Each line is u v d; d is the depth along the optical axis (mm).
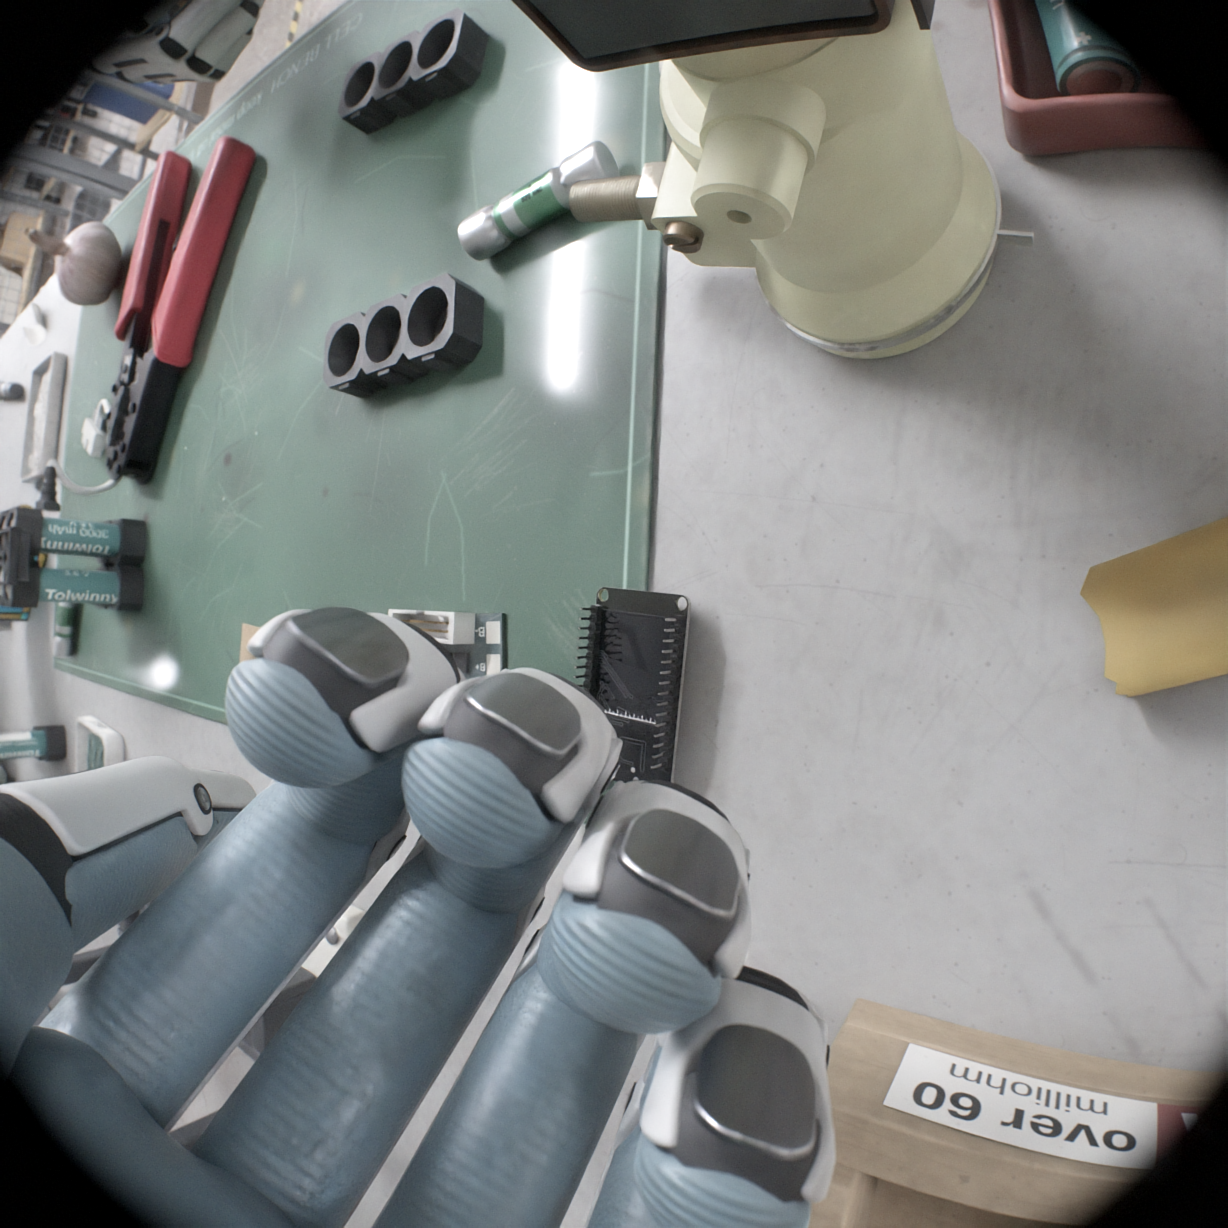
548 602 193
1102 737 120
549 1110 62
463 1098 63
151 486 354
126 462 336
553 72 197
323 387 259
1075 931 121
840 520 149
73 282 382
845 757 148
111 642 386
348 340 239
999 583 131
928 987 136
